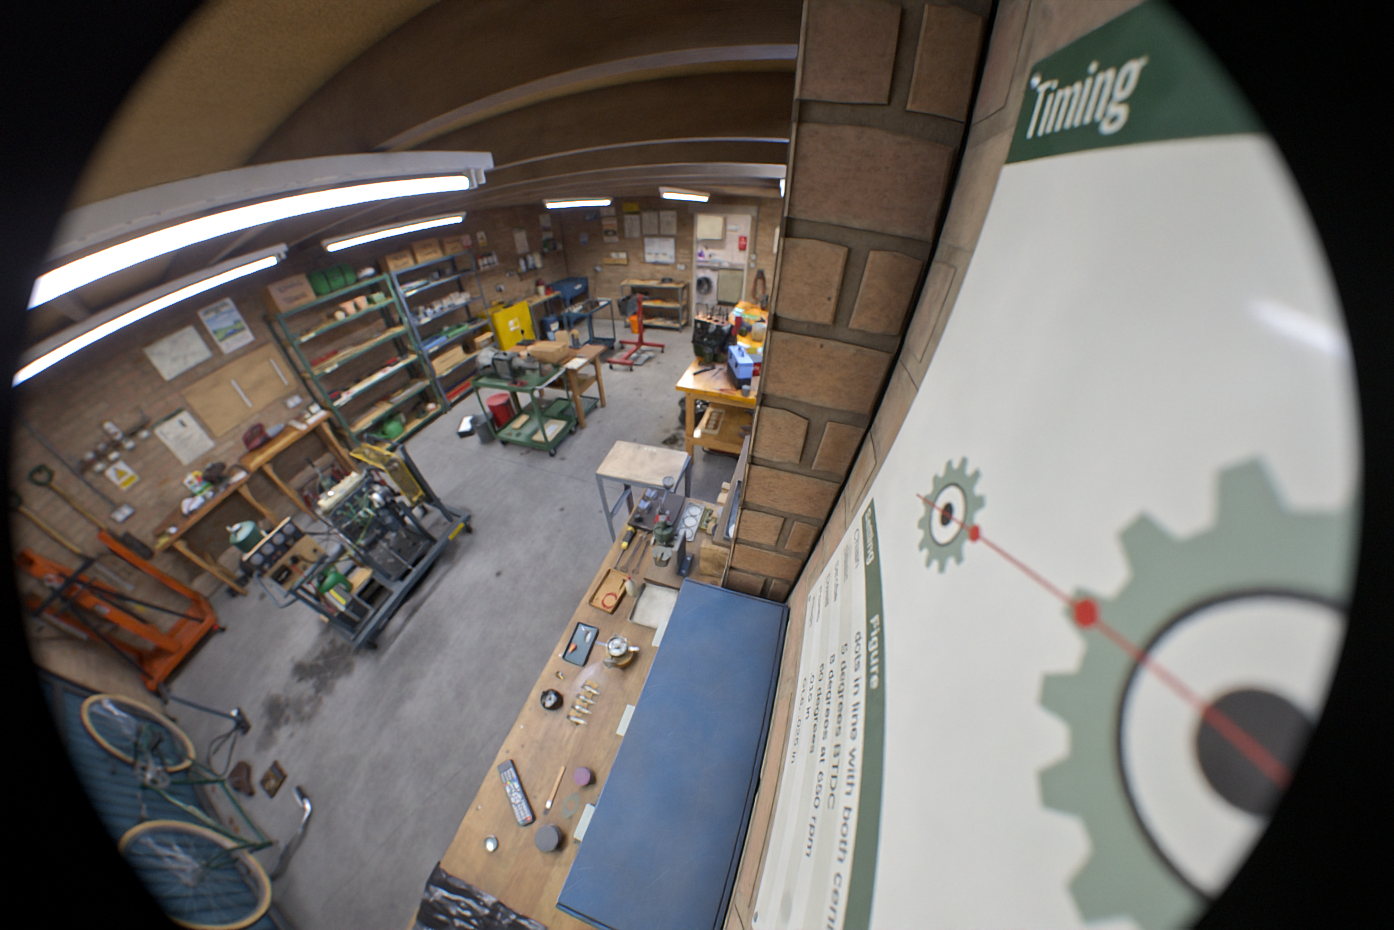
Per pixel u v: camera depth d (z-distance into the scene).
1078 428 0.062
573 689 0.992
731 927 0.189
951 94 0.117
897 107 0.135
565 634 1.133
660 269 5.562
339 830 0.991
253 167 0.248
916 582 0.135
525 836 0.667
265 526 2.278
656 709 0.372
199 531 1.698
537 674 1.778
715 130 0.680
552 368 2.950
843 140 0.156
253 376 1.970
